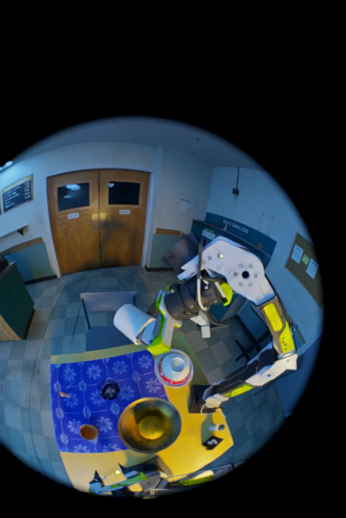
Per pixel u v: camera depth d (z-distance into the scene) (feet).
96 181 4.379
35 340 4.257
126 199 23.152
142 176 4.655
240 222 4.055
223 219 5.012
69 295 6.479
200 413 1.156
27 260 5.977
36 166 2.068
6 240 4.339
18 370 3.118
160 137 1.815
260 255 3.576
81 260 7.758
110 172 4.138
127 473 0.400
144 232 7.631
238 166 1.792
